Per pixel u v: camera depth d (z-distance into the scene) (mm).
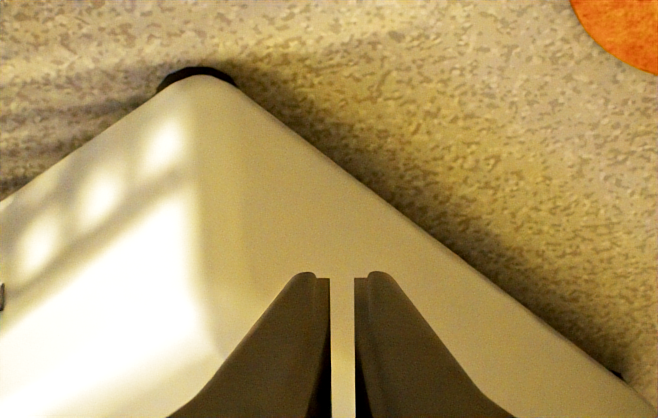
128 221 371
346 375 369
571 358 493
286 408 83
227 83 392
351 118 427
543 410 452
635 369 548
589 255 490
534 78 422
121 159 386
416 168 447
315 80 413
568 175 457
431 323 417
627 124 441
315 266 377
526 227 475
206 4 387
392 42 405
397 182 451
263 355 91
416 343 93
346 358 370
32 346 372
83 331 361
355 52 406
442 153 443
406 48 407
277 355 91
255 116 390
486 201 462
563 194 464
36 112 411
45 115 413
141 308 351
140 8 386
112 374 354
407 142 437
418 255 432
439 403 83
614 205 471
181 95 384
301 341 94
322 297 105
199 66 404
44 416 364
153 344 347
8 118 412
